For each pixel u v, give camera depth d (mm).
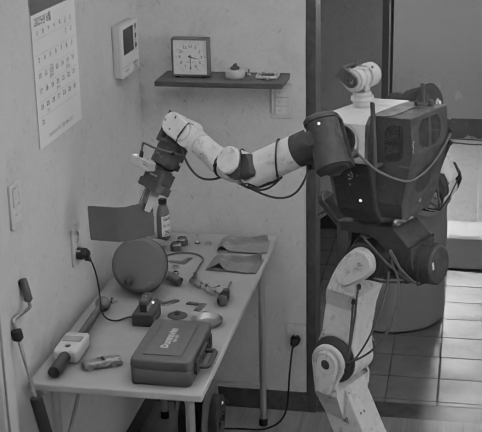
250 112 4165
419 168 3168
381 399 4576
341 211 3301
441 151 3212
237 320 3536
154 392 3103
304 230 4267
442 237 5110
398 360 4899
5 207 3018
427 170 3184
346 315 3439
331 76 6209
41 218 3278
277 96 4116
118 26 3848
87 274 3702
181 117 3354
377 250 3304
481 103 8109
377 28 6084
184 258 4037
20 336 3080
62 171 3433
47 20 3248
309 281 4320
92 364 3222
